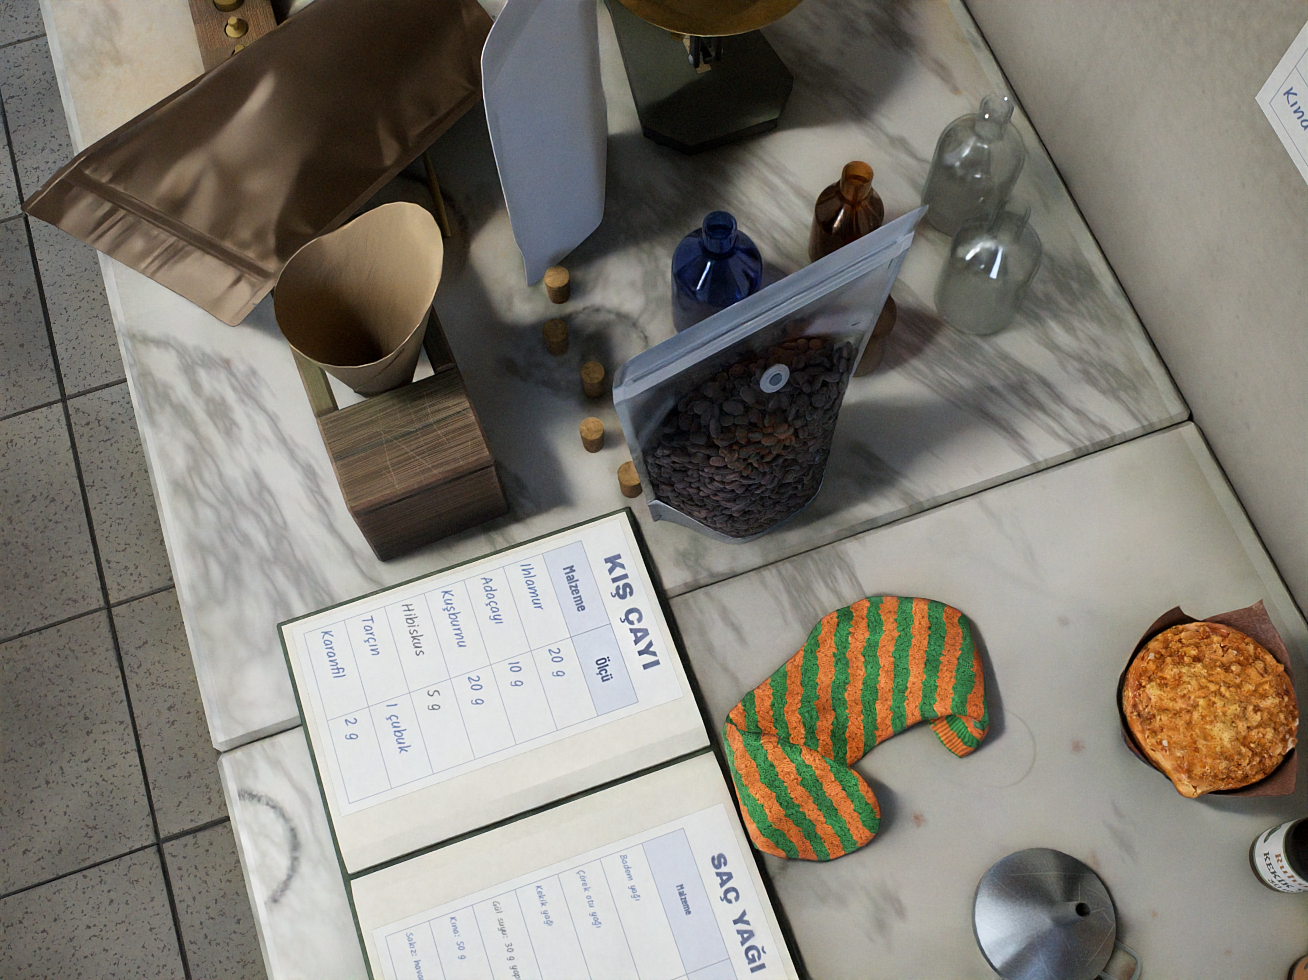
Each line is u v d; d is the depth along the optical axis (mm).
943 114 881
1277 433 734
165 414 806
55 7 919
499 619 743
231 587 766
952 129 877
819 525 778
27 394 1767
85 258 1841
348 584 767
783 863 709
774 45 903
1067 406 804
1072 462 794
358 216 756
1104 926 681
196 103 788
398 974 676
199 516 782
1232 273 726
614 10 893
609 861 695
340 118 763
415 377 814
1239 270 719
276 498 786
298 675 733
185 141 772
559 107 726
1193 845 711
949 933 695
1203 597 760
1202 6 677
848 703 730
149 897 1533
